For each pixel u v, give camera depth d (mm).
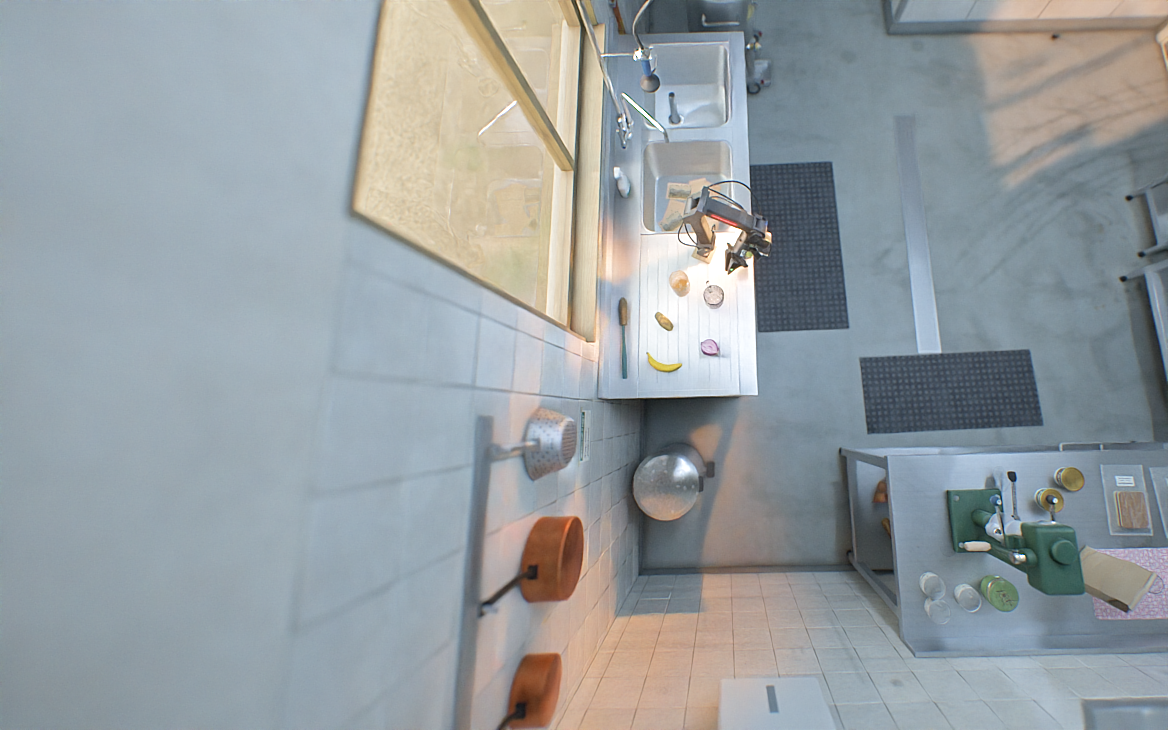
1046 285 2714
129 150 356
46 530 308
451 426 763
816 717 1028
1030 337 2652
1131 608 1340
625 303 1765
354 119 577
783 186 2845
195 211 400
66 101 322
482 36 1038
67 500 319
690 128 1951
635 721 1208
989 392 2586
